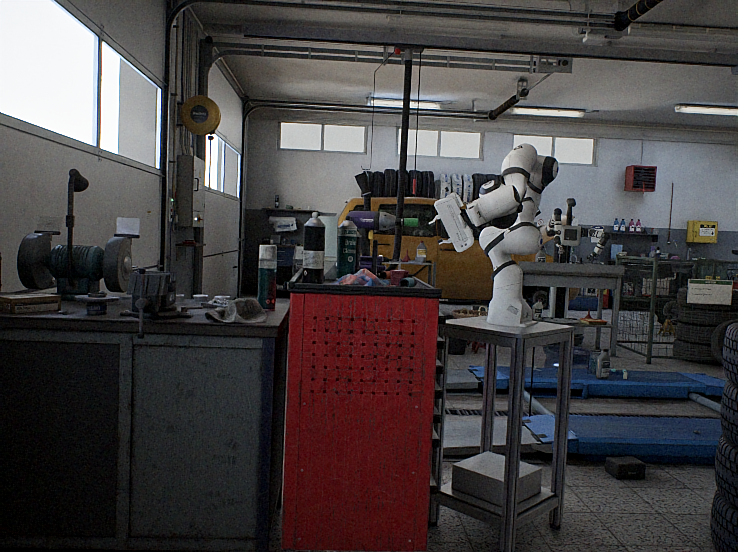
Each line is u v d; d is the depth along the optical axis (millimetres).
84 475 2112
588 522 2756
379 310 2033
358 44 7778
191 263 7334
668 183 12055
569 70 7422
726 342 2516
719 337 6376
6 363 2075
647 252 12104
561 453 2644
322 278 2061
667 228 12108
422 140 11903
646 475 3350
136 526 2133
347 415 2048
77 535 2123
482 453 2809
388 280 2385
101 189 4243
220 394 2120
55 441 2100
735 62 7327
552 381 4940
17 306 2089
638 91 9525
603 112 11162
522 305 2581
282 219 11541
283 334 2536
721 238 12179
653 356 6497
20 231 3168
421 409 2060
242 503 2148
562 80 9076
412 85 9783
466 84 9565
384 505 2074
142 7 4956
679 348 6824
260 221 11675
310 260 2037
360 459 2060
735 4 5977
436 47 7163
